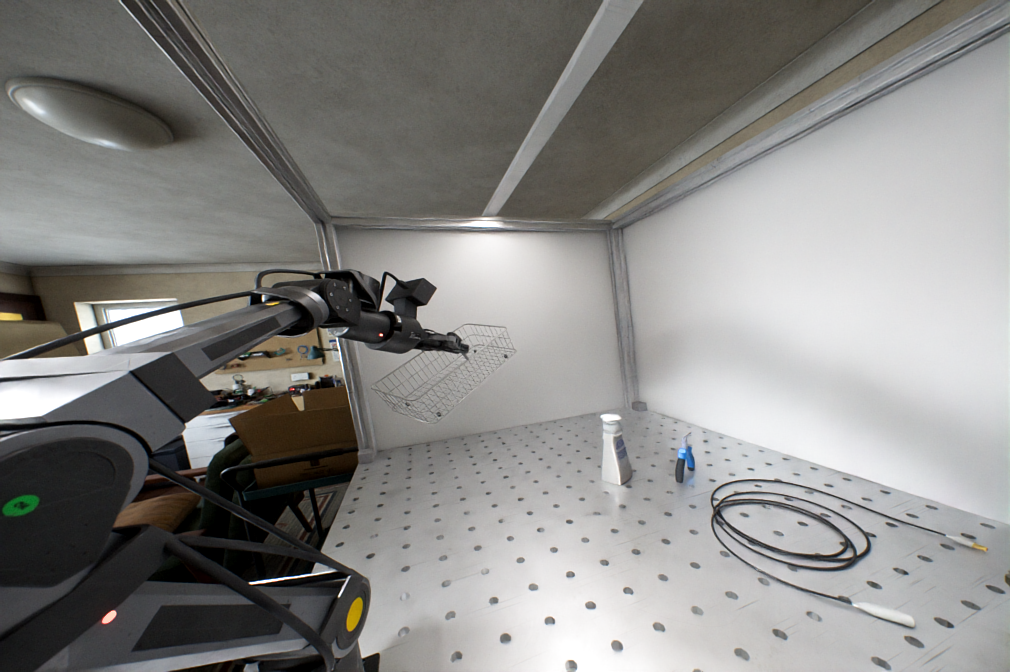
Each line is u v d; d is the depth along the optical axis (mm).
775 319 696
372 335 423
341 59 931
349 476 1044
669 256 942
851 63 1004
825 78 1068
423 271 960
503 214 2301
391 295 497
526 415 1088
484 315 1024
